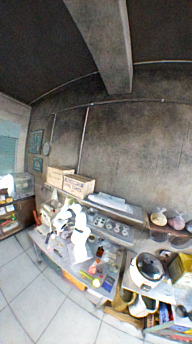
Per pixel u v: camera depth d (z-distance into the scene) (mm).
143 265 564
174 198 704
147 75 694
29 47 462
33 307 430
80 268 659
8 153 1568
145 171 824
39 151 1587
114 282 546
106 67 542
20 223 1527
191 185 626
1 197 1290
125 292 594
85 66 776
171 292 382
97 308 542
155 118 734
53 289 708
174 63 489
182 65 470
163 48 398
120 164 934
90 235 1115
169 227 590
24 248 1176
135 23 275
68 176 979
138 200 868
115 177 968
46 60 660
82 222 766
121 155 923
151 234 789
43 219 1045
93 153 1070
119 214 699
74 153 1202
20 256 1004
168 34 277
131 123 847
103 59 469
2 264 748
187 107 577
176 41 301
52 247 830
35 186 1796
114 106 908
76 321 401
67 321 386
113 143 952
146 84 719
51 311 449
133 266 605
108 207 791
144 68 669
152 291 429
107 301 627
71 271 611
